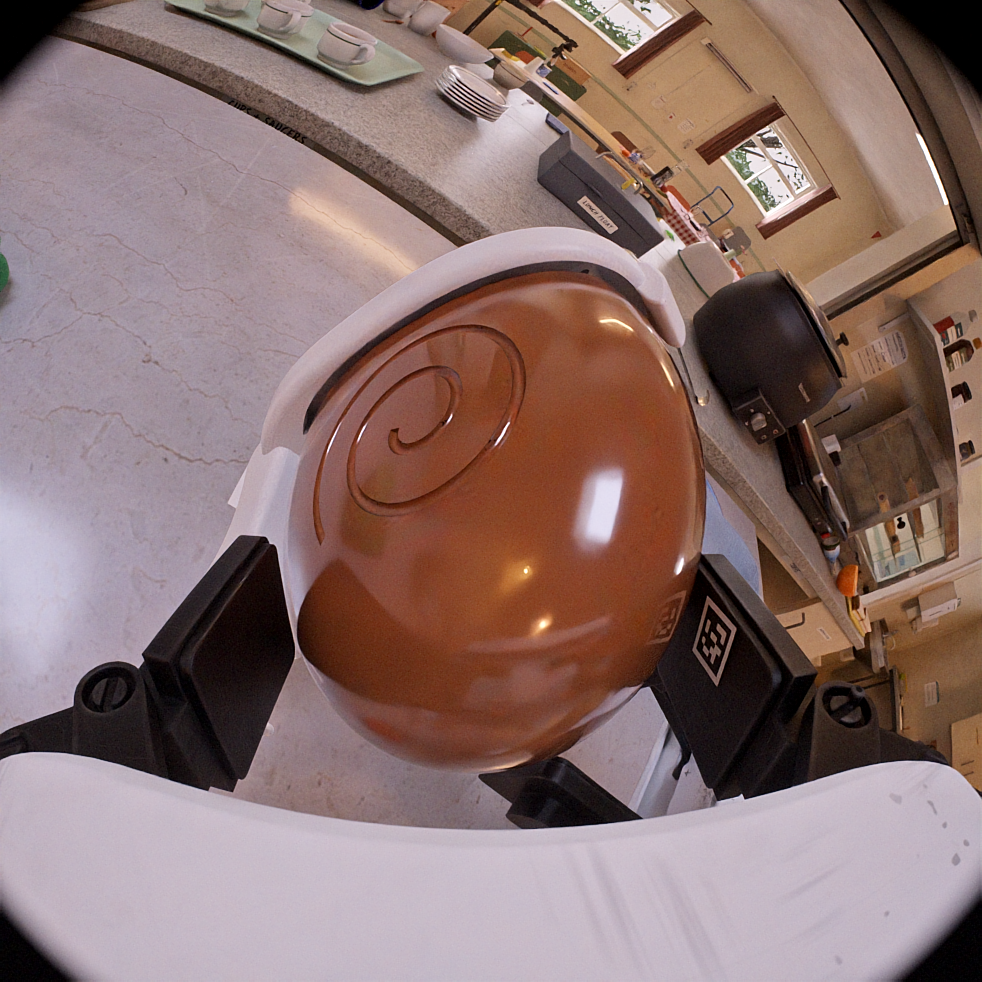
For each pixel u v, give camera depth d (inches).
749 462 33.32
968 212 21.76
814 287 41.86
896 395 45.58
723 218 195.38
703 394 31.14
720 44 118.07
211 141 12.20
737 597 2.89
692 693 3.19
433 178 19.16
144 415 8.74
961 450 41.38
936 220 27.51
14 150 6.27
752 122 143.21
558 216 27.07
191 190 11.13
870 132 100.29
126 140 9.64
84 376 7.86
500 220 21.43
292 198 13.90
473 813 10.33
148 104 10.50
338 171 16.07
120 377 8.51
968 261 25.55
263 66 14.70
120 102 9.57
